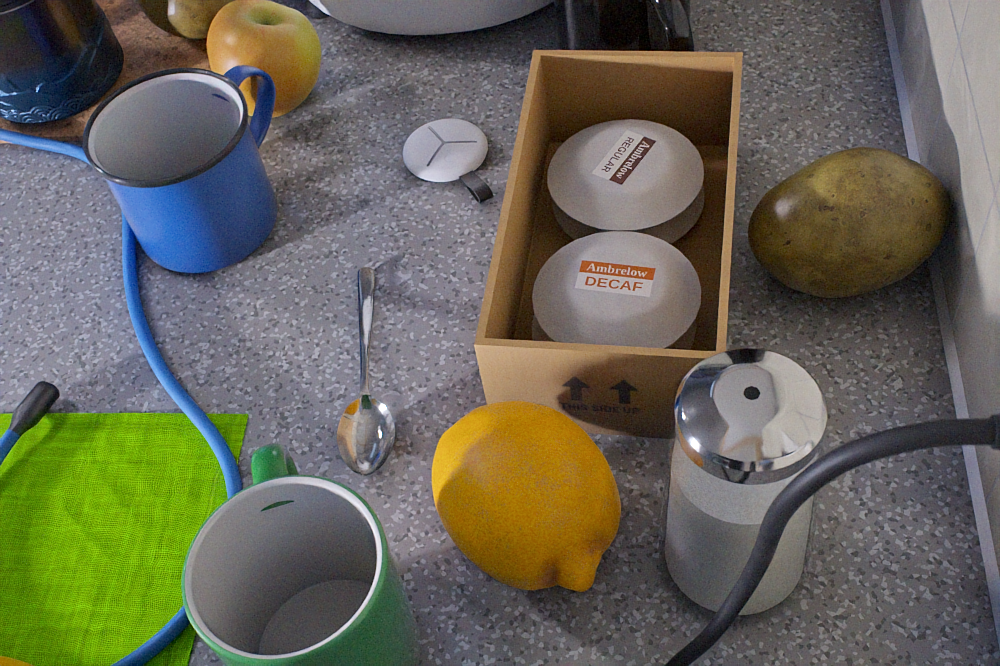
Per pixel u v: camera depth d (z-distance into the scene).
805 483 0.330
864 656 0.507
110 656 0.549
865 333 0.602
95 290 0.683
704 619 0.525
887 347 0.596
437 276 0.658
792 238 0.577
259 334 0.650
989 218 0.523
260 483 0.481
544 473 0.497
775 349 0.603
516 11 0.749
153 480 0.602
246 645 0.519
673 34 0.648
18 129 0.766
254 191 0.661
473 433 0.518
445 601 0.545
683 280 0.584
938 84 0.613
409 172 0.708
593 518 0.500
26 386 0.648
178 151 0.706
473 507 0.504
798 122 0.693
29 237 0.714
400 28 0.754
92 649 0.552
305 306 0.657
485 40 0.768
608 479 0.512
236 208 0.653
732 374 0.438
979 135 0.538
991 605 0.512
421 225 0.682
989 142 0.522
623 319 0.568
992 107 0.517
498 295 0.571
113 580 0.571
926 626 0.511
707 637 0.476
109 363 0.651
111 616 0.560
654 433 0.578
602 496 0.505
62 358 0.657
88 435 0.623
